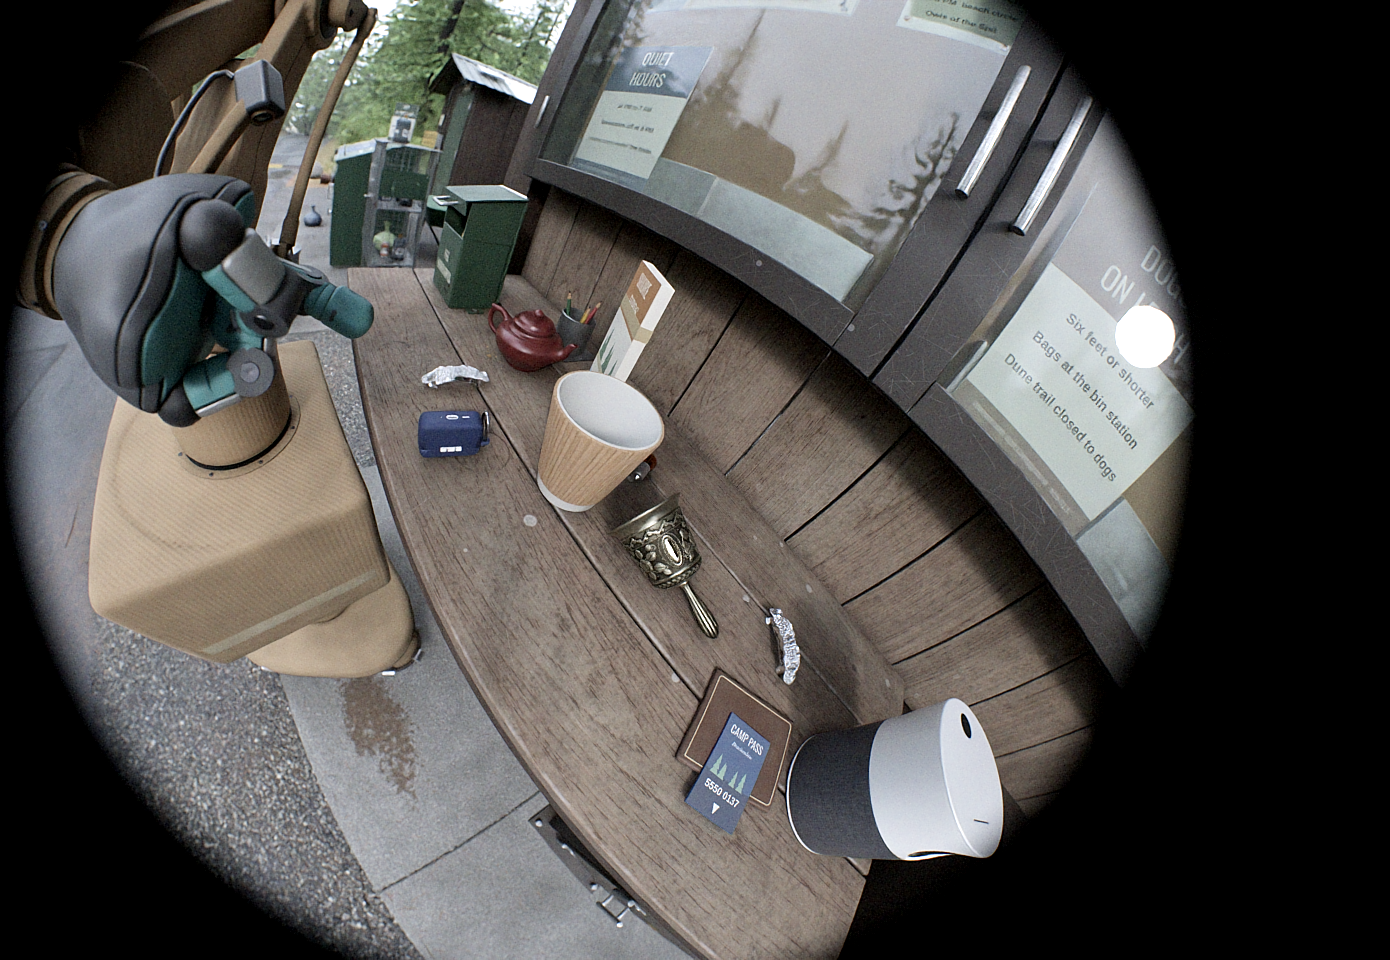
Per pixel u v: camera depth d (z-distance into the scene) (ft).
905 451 0.928
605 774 0.486
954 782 0.218
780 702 0.726
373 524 1.109
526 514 0.965
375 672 1.782
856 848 0.269
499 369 1.458
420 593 2.970
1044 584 0.498
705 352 1.520
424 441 0.893
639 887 0.291
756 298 1.284
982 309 0.505
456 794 1.648
